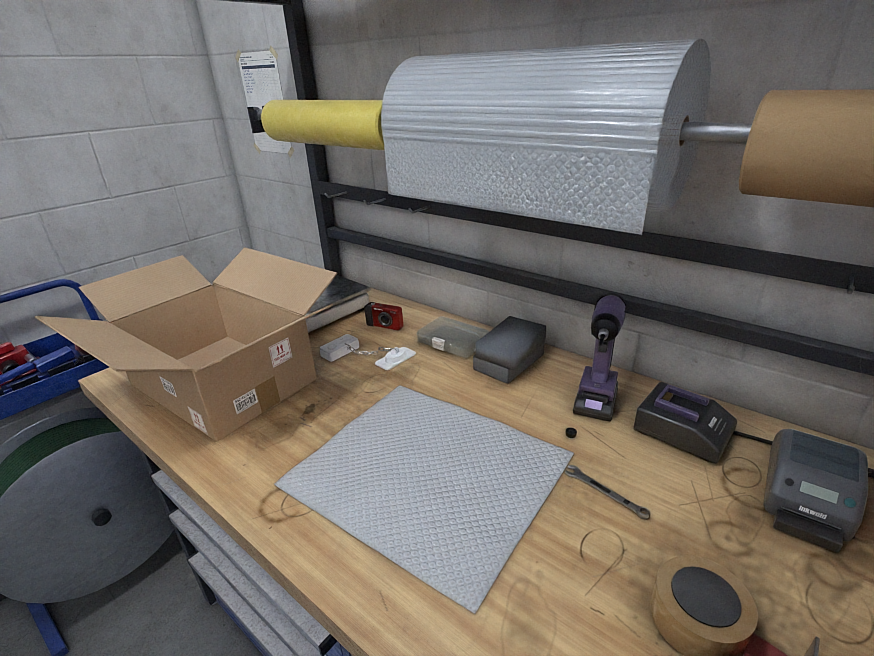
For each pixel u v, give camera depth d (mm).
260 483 844
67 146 1432
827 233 786
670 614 569
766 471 827
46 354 1463
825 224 783
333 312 1350
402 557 699
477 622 619
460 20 1038
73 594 1475
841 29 686
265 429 973
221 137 1773
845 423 877
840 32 687
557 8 908
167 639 1492
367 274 1583
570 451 881
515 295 1235
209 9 1561
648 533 727
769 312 884
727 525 734
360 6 1187
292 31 1301
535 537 727
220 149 1782
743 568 671
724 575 607
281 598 919
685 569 614
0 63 1276
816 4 692
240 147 1760
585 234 999
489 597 648
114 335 955
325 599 653
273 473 864
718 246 851
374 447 908
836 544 678
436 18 1072
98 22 1410
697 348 994
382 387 1087
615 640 594
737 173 831
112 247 1596
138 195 1614
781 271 806
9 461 1392
